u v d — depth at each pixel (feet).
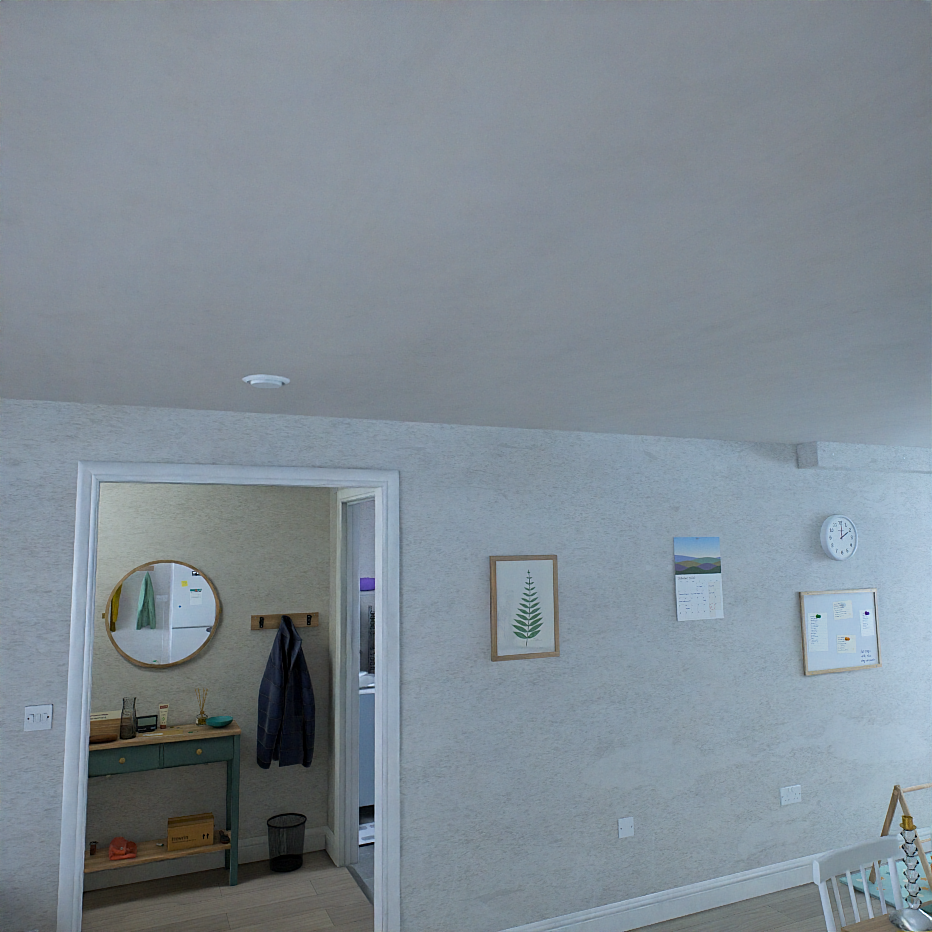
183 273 4.928
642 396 9.284
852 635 14.094
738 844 12.564
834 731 13.698
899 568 14.849
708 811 12.390
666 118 3.189
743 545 13.298
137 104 3.043
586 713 11.662
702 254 4.707
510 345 6.818
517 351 7.034
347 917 11.997
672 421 11.246
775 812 12.951
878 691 14.256
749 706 12.968
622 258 4.757
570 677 11.616
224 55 2.746
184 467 9.620
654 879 11.837
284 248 4.534
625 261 4.809
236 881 13.188
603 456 12.299
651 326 6.268
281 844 14.397
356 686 14.365
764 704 13.107
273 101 3.034
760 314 5.971
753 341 6.779
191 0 2.468
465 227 4.263
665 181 3.747
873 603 14.411
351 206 3.982
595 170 3.627
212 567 14.473
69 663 8.875
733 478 13.369
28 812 8.594
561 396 9.223
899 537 14.944
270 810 14.428
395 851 10.187
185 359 7.187
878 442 13.976
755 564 13.363
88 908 12.398
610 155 3.488
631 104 3.084
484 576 11.211
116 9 2.505
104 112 3.096
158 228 4.229
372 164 3.545
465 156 3.482
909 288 5.392
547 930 10.975
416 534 10.848
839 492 14.402
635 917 11.572
